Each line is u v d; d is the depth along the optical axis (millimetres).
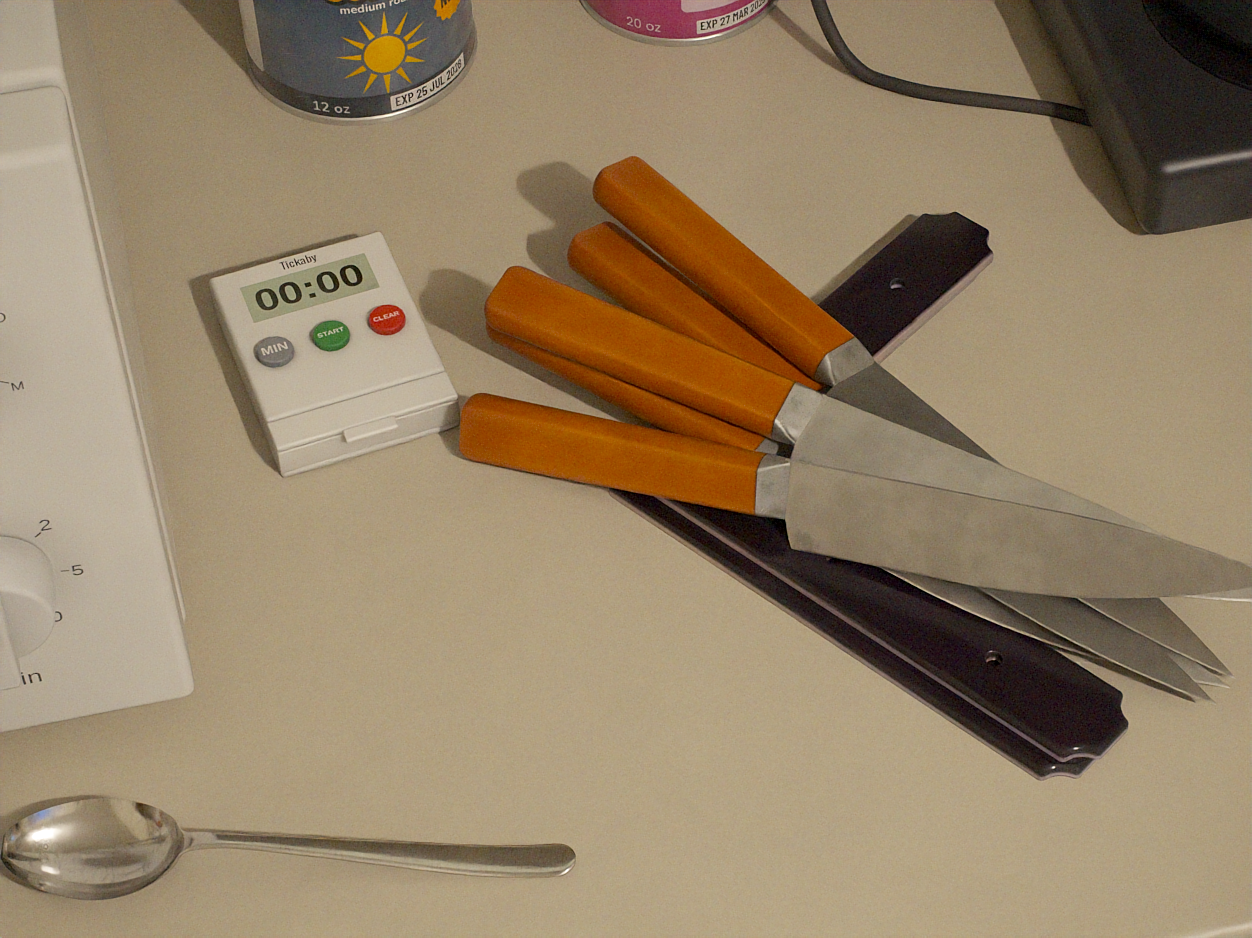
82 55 1083
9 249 871
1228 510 1098
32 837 1011
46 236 870
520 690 1056
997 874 999
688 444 1080
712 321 1130
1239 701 1042
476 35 1278
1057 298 1171
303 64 1229
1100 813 1014
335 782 1032
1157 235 1192
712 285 1125
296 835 1019
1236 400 1133
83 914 1001
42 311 891
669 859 1007
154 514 970
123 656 1015
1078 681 1038
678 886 1000
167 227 1213
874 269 1171
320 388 1128
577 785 1028
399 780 1032
